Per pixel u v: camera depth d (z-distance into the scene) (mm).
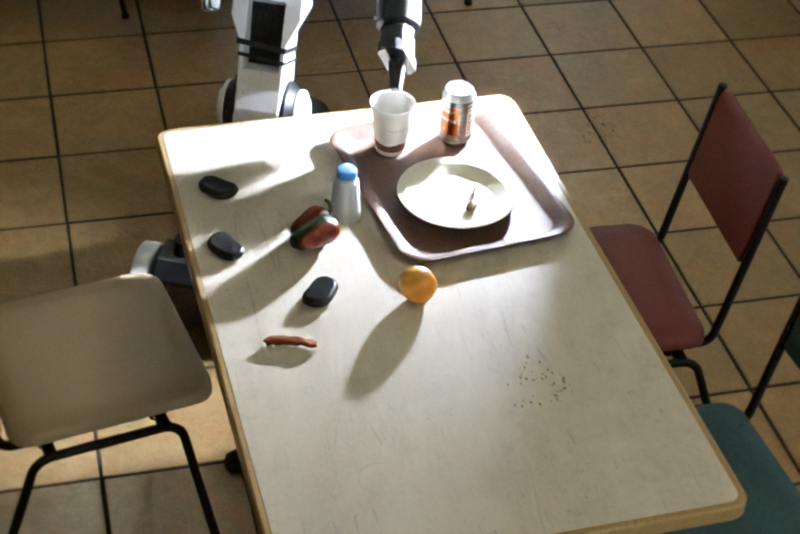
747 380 3756
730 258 4126
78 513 3303
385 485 2401
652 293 3283
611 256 3376
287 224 2899
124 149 4352
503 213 2925
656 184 4370
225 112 3416
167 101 4551
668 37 5012
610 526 2363
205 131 3121
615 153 4478
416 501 2379
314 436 2474
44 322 3101
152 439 3485
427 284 2705
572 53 4902
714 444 2514
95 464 3416
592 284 2814
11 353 3023
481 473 2433
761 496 2844
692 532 2767
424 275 2707
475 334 2689
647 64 4874
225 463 3422
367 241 2874
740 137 3149
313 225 2800
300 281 2772
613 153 4478
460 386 2584
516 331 2701
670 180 4389
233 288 2746
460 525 2346
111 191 4195
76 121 4444
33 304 3140
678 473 2458
